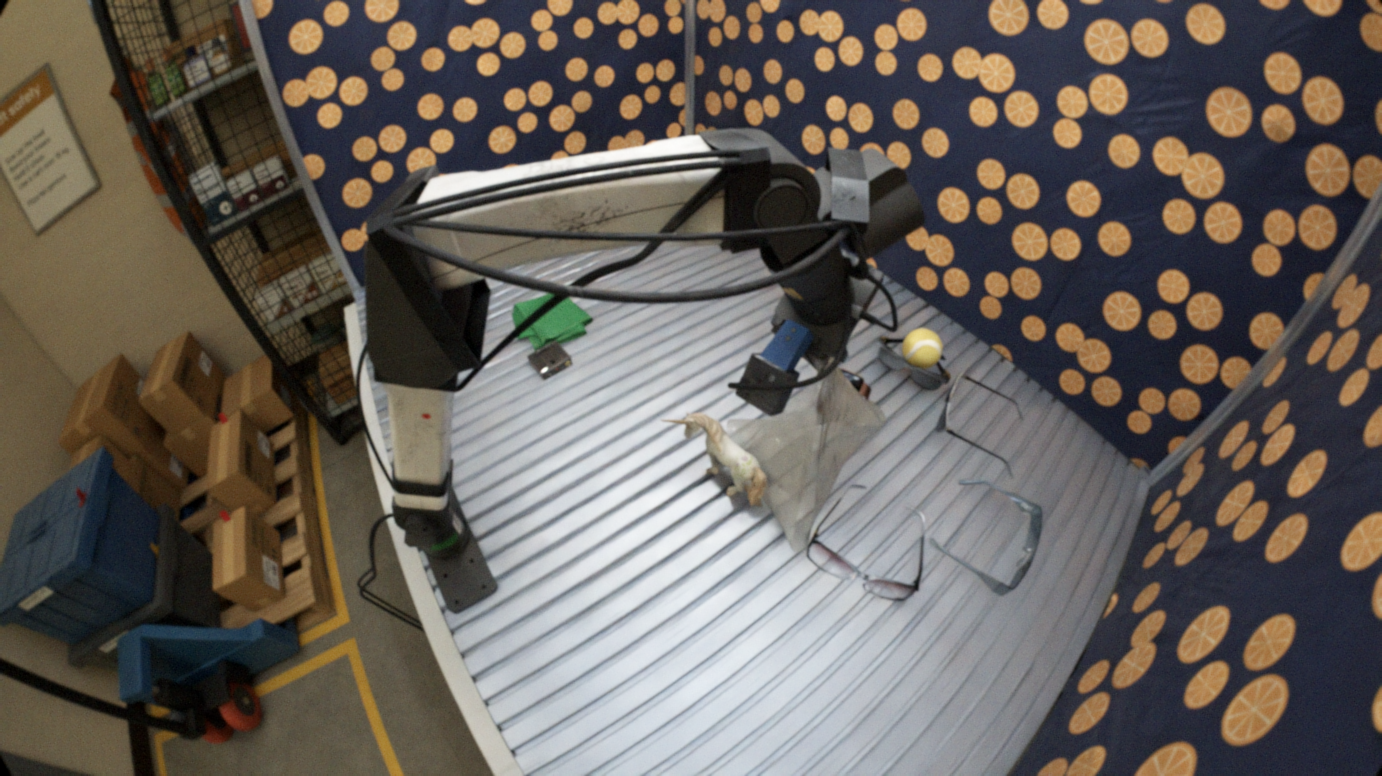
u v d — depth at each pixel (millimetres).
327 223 773
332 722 911
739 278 934
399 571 1270
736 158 233
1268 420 308
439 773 879
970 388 732
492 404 699
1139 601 386
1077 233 566
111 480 668
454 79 780
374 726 932
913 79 667
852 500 595
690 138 274
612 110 1060
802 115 910
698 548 551
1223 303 397
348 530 1345
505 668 442
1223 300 396
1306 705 84
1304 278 274
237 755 748
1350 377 171
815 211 268
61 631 443
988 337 800
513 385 735
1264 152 267
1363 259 175
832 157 296
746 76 971
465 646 454
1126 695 280
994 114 586
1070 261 597
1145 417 570
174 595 766
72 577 443
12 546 376
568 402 704
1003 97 558
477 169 948
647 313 847
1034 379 746
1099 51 397
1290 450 239
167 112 587
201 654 747
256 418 1398
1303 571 151
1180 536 388
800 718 414
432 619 474
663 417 687
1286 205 266
